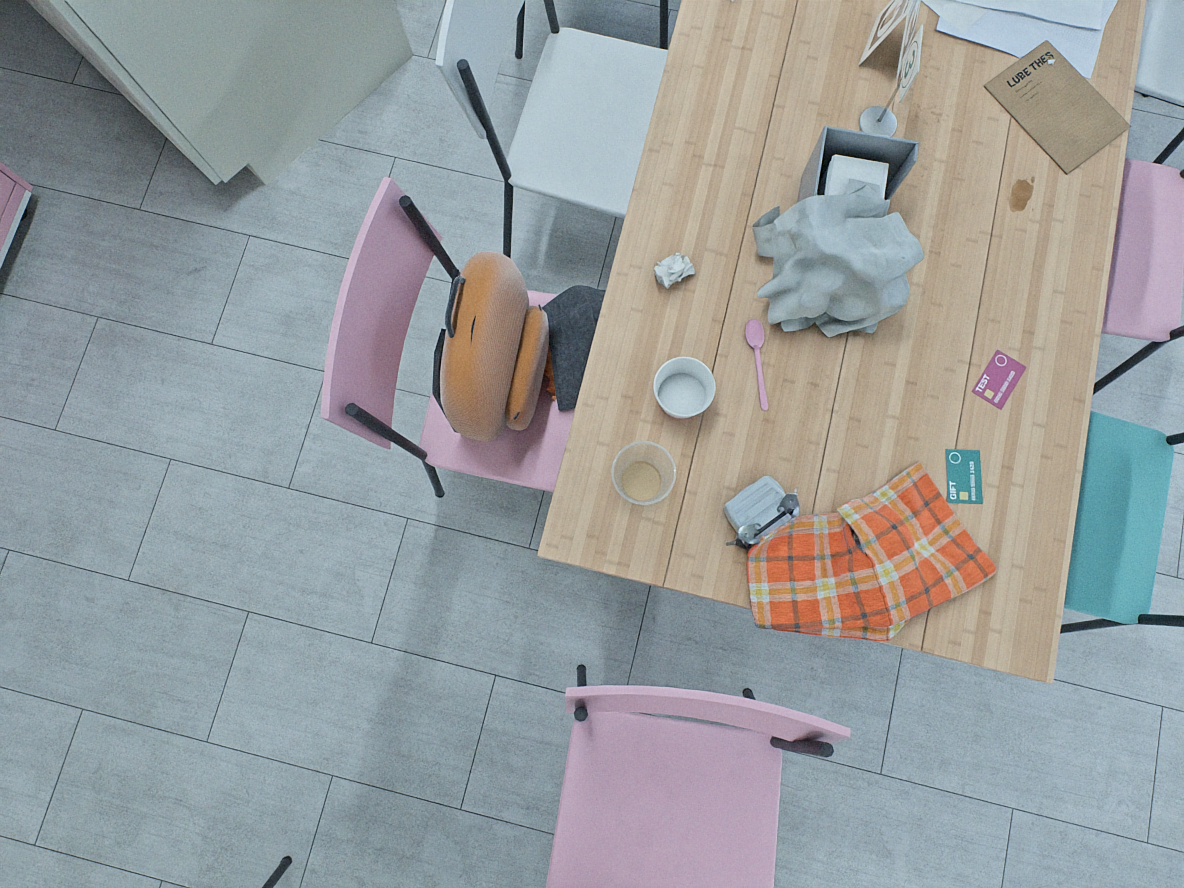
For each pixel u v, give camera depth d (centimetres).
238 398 212.5
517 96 228.9
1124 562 158.7
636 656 199.9
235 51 184.7
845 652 199.9
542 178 174.5
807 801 193.4
